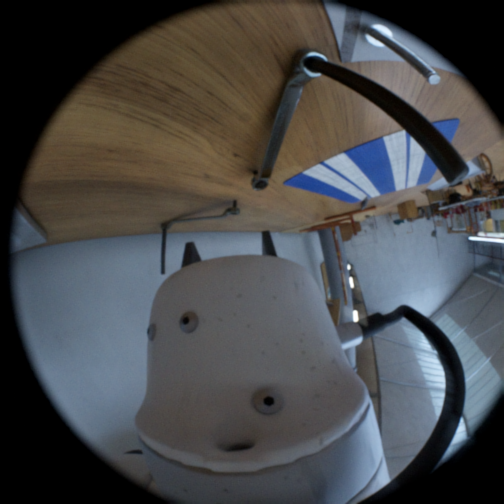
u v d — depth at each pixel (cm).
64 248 10.3
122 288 20.5
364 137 12.0
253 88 5.8
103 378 11.1
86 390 6.7
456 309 657.8
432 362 511.5
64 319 8.4
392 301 1053.8
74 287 11.6
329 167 19.1
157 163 9.8
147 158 8.6
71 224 8.6
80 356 9.0
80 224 10.1
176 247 33.6
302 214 51.7
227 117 7.9
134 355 18.7
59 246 9.3
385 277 1063.7
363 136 11.9
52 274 7.7
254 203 29.6
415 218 889.8
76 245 12.7
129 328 19.8
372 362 213.2
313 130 11.0
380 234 1041.6
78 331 10.4
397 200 52.0
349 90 6.0
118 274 20.2
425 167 18.1
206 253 42.2
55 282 8.1
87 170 5.2
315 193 31.0
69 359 6.6
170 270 31.2
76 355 8.3
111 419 7.4
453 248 756.0
